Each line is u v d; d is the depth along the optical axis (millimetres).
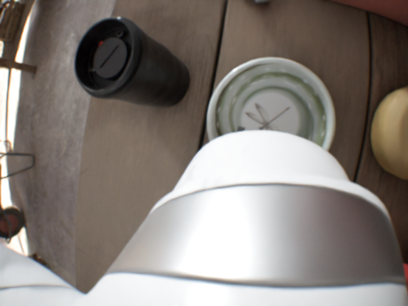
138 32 116
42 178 1511
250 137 78
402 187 109
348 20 144
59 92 1511
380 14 127
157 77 136
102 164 217
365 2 125
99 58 128
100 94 120
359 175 130
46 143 1518
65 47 1550
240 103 164
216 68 194
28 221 1578
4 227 1377
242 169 59
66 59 1525
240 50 178
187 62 194
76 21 1543
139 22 220
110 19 118
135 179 200
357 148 133
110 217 207
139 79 118
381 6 117
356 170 135
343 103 142
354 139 135
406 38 119
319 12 155
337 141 141
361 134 133
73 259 1322
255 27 175
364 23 138
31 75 1707
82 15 1525
